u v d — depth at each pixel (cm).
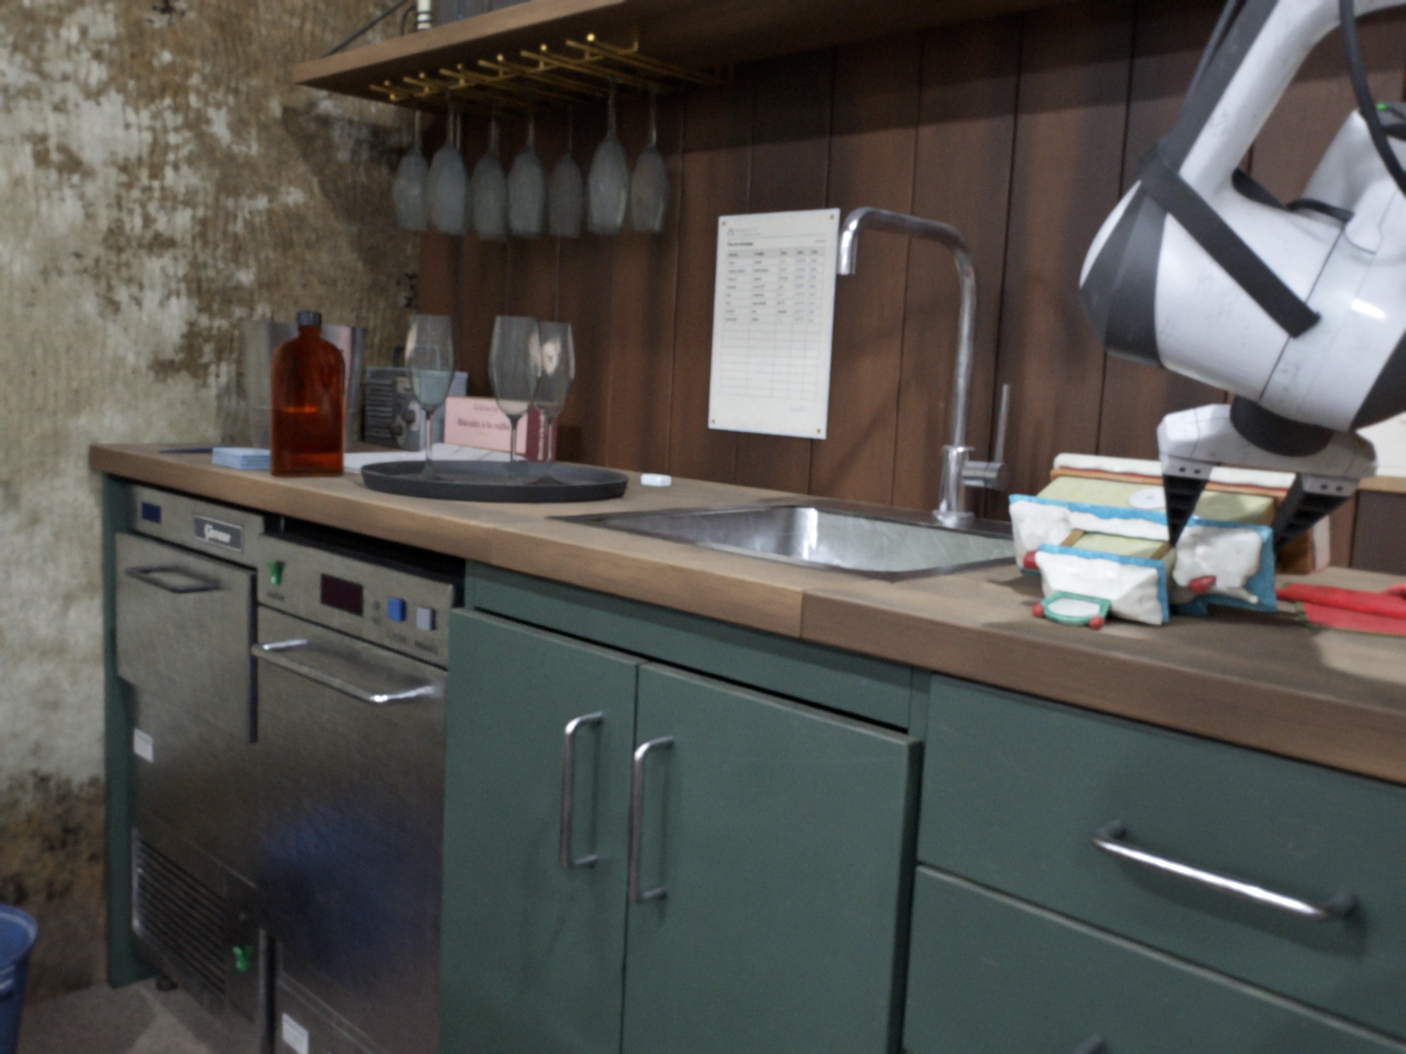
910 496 161.1
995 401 151.8
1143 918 80.4
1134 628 87.3
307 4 216.7
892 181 160.4
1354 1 55.4
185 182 205.8
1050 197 145.2
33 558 195.7
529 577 126.8
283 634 162.2
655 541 118.8
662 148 189.1
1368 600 101.1
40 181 190.1
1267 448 78.3
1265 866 74.8
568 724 114.3
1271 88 59.3
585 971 120.6
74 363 196.9
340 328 194.0
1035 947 86.0
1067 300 144.5
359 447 217.6
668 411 191.4
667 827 111.3
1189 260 63.2
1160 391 137.3
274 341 190.9
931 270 157.0
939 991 91.8
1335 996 72.4
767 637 104.7
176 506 186.5
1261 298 61.7
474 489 143.0
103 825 209.0
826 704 100.6
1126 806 80.8
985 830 88.3
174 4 200.9
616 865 116.5
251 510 172.6
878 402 163.9
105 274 198.6
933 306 157.1
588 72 173.4
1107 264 65.4
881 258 162.3
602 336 201.1
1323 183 67.0
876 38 160.9
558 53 176.6
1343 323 60.6
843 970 98.1
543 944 125.1
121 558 197.8
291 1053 173.8
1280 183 127.4
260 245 216.4
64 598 199.8
